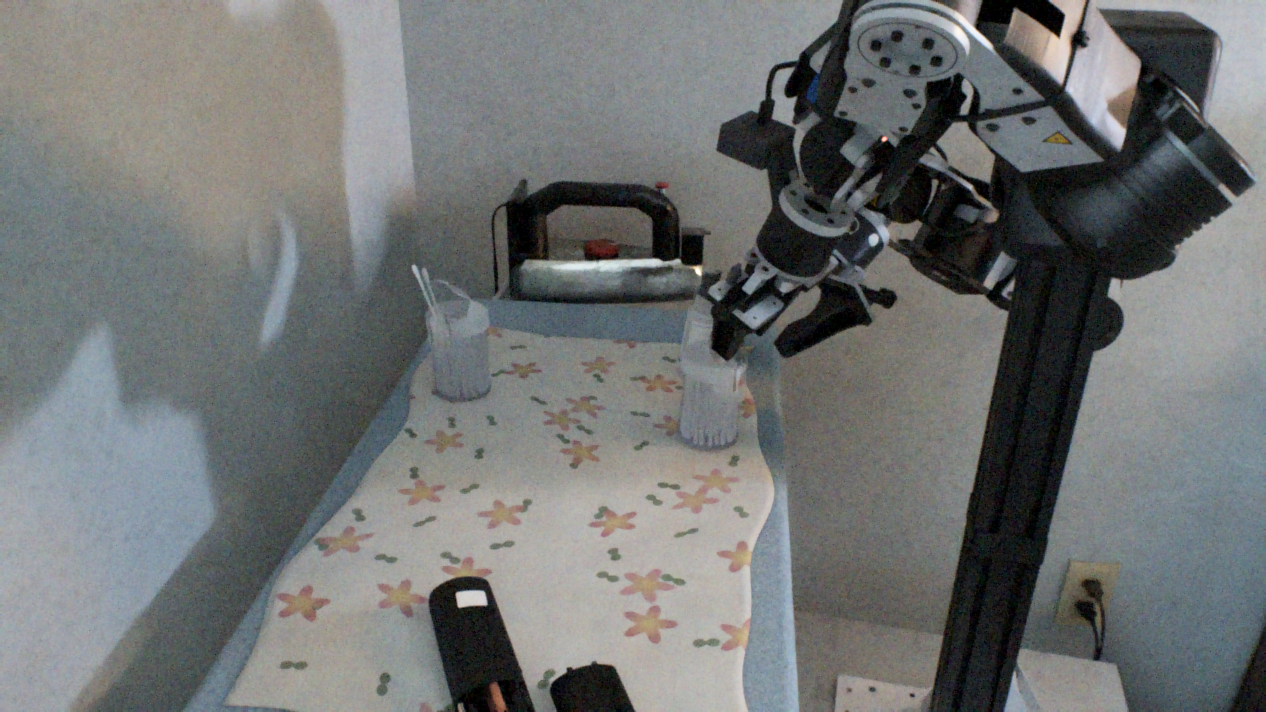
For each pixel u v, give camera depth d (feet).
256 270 2.846
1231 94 3.713
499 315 3.738
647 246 4.237
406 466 2.823
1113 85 1.786
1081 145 1.799
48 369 1.988
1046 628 4.905
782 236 2.446
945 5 1.545
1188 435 4.355
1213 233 3.950
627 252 3.966
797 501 4.732
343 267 3.494
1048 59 1.643
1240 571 4.636
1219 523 4.534
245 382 2.820
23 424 1.926
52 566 2.036
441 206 4.259
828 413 4.502
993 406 2.920
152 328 2.343
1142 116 1.844
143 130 2.261
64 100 1.989
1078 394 2.711
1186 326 4.134
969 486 4.591
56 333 2.006
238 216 2.723
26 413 1.933
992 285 3.067
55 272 1.992
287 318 3.068
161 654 2.466
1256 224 3.916
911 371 4.363
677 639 2.220
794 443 4.591
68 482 2.071
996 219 3.205
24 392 1.924
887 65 1.669
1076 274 2.572
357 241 3.612
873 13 1.576
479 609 2.178
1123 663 4.949
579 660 2.162
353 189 3.544
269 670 2.126
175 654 2.532
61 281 2.012
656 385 3.260
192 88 2.455
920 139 1.945
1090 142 1.781
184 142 2.433
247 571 2.901
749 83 3.887
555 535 2.551
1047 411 2.754
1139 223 1.931
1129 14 2.408
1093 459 4.459
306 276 3.189
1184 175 1.884
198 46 2.471
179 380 2.474
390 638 2.217
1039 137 1.815
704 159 4.042
